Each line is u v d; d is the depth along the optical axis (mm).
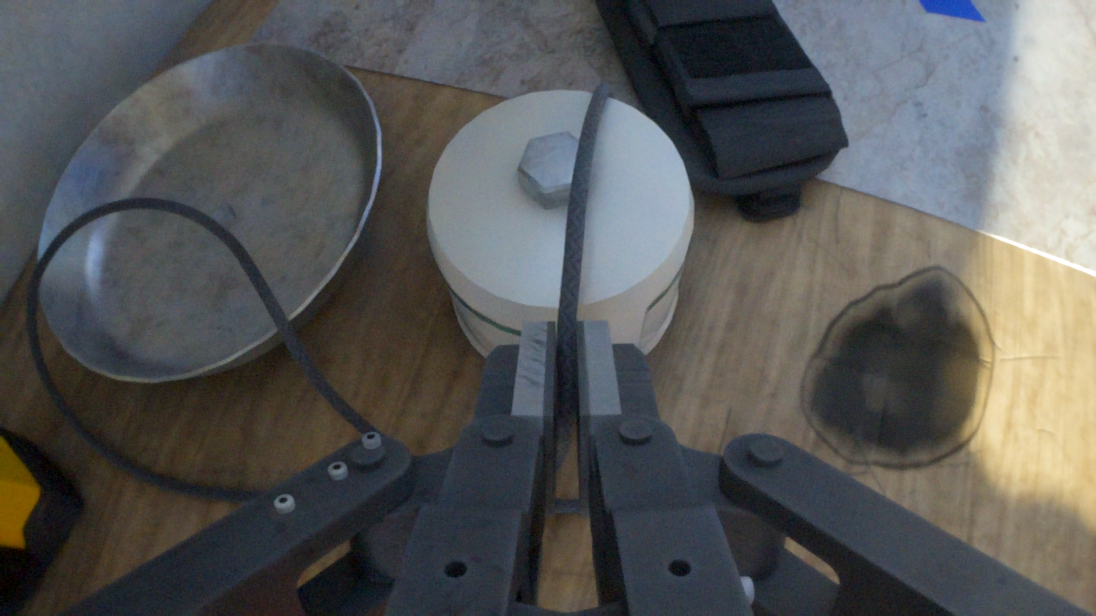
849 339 202
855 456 186
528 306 150
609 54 258
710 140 206
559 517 185
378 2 282
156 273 222
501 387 115
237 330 207
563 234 153
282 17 283
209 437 199
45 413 205
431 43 267
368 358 209
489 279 152
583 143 140
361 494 81
